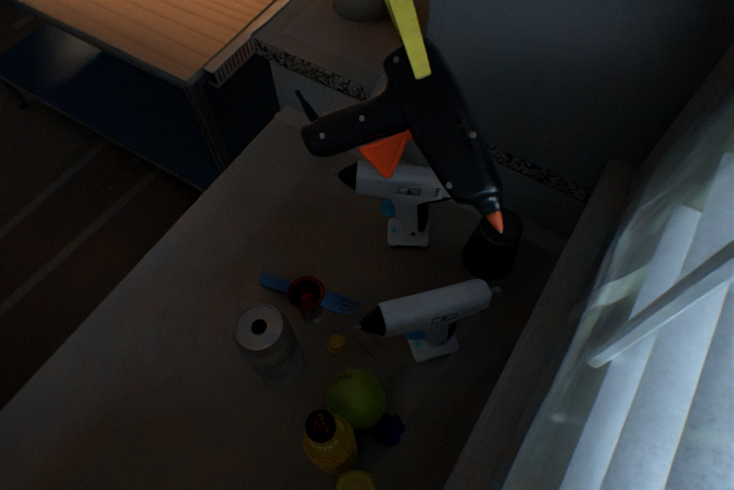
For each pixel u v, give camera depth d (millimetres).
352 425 593
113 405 667
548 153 660
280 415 655
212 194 831
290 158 862
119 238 1722
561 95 579
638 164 593
